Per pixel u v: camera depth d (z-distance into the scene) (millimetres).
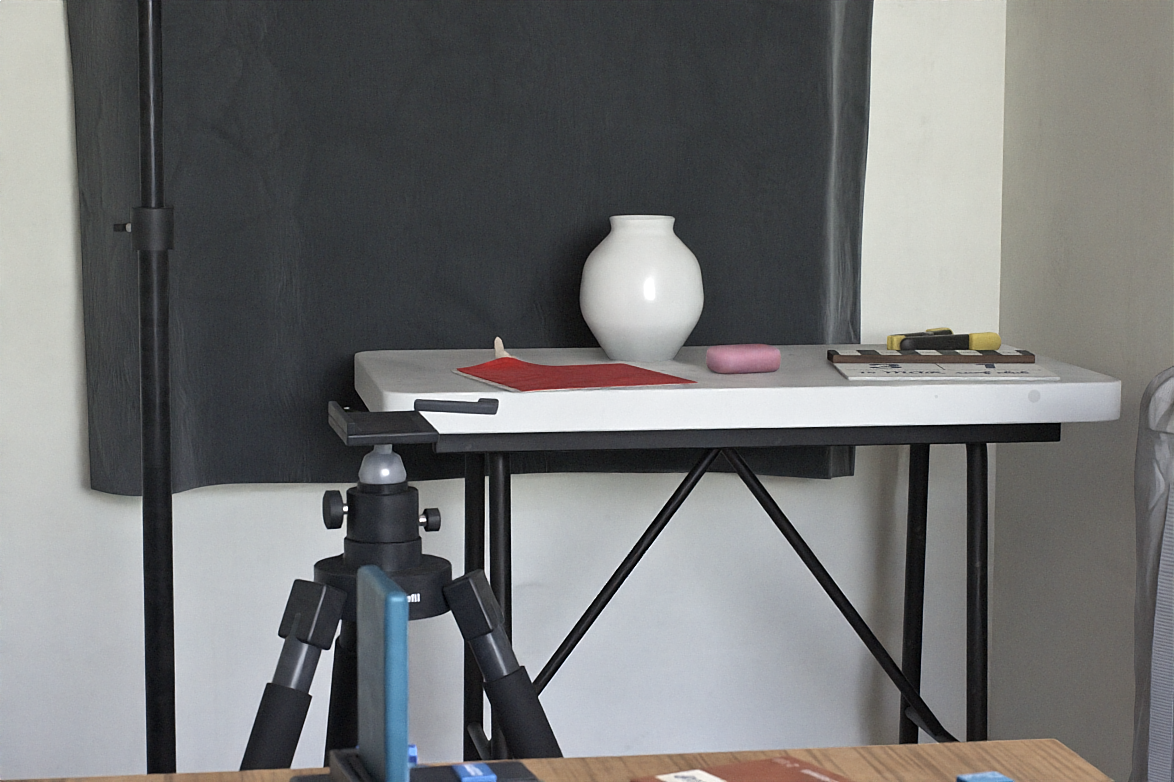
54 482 3305
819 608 3497
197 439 3185
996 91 3453
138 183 3109
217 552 3351
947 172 3455
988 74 3448
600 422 2761
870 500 3491
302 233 3228
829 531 3486
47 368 3287
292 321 3228
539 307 3279
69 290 3280
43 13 3234
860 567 3499
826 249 3268
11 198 3254
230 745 3383
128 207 3118
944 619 3528
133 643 3346
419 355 3113
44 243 3268
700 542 3458
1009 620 3468
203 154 3148
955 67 3439
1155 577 2346
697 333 3324
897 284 3461
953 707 3546
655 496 3440
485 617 1665
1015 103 3410
